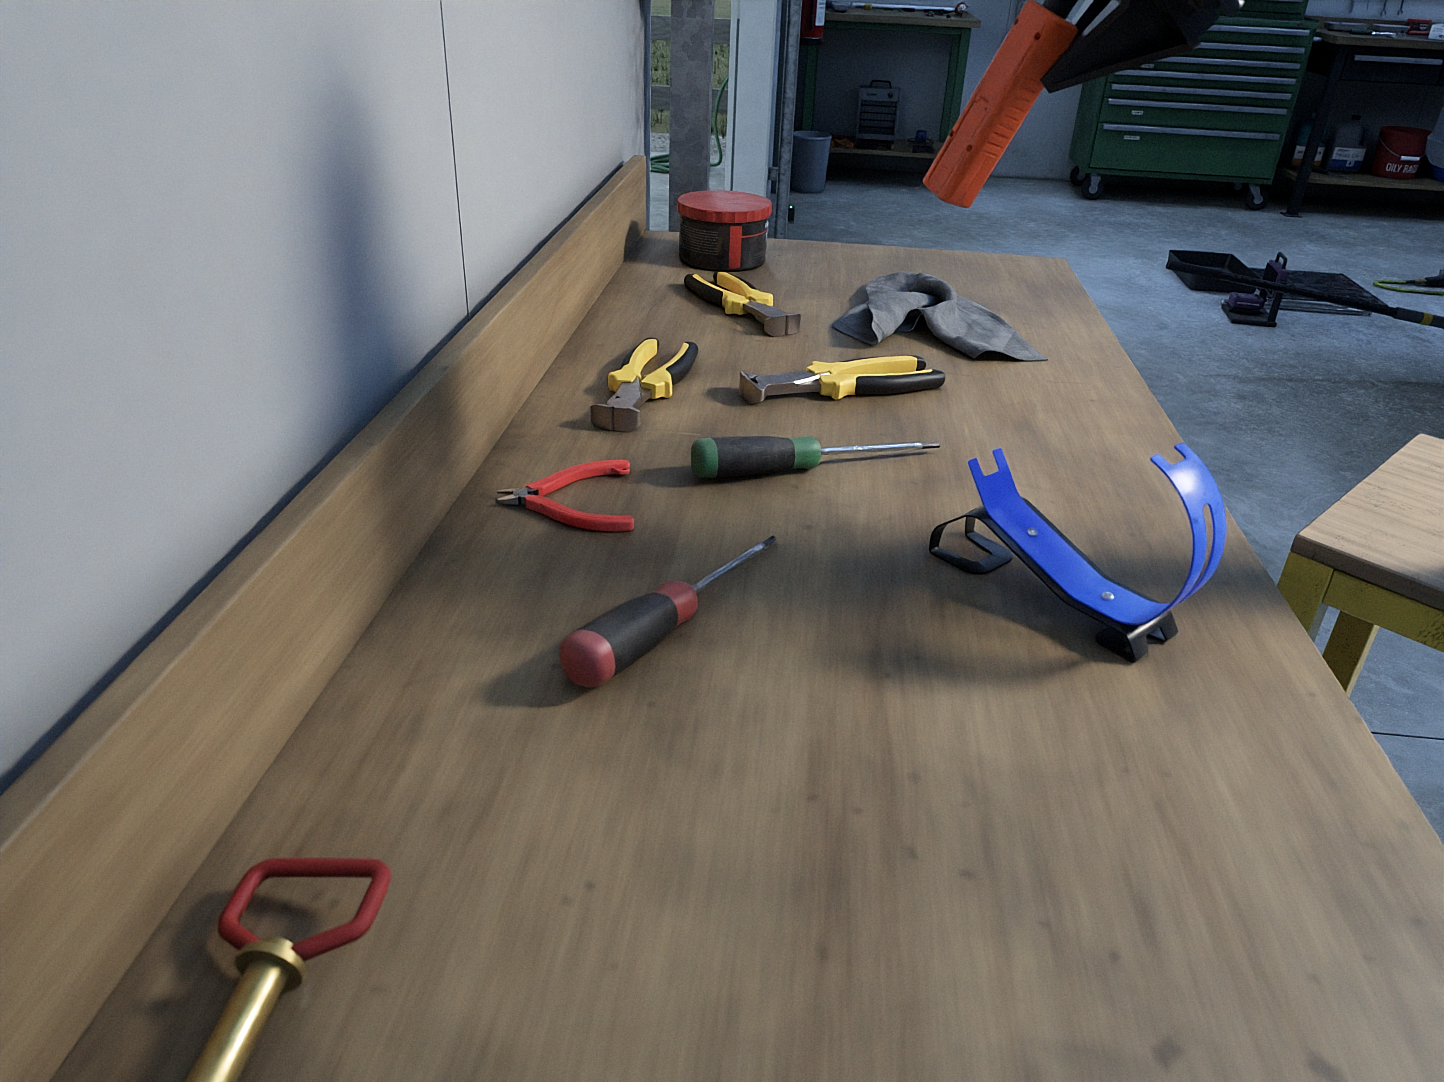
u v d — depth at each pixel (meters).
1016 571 0.719
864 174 6.422
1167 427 0.945
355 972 0.427
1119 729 0.579
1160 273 4.747
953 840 0.503
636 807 0.513
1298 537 0.807
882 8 6.071
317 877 0.468
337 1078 0.388
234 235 0.512
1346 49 5.462
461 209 0.825
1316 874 0.493
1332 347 3.949
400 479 0.663
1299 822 0.522
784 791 0.527
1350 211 6.072
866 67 6.279
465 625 0.639
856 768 0.543
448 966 0.431
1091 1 0.633
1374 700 2.083
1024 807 0.524
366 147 0.648
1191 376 3.620
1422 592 0.755
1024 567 0.724
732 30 4.354
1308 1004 0.432
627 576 0.694
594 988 0.425
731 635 0.641
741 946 0.445
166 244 0.460
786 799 0.522
